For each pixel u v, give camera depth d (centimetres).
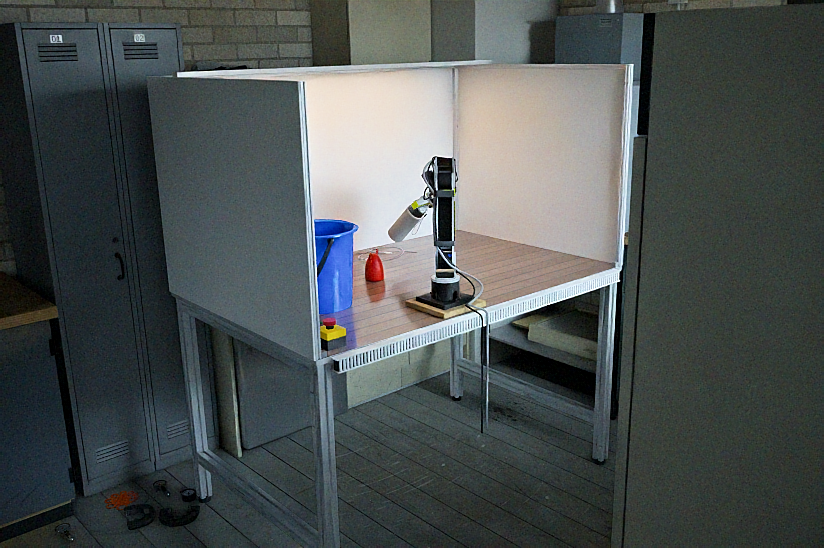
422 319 257.8
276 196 223.3
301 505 312.0
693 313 128.3
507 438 361.5
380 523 299.1
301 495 318.9
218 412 355.2
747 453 126.0
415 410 391.2
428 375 427.7
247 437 345.4
